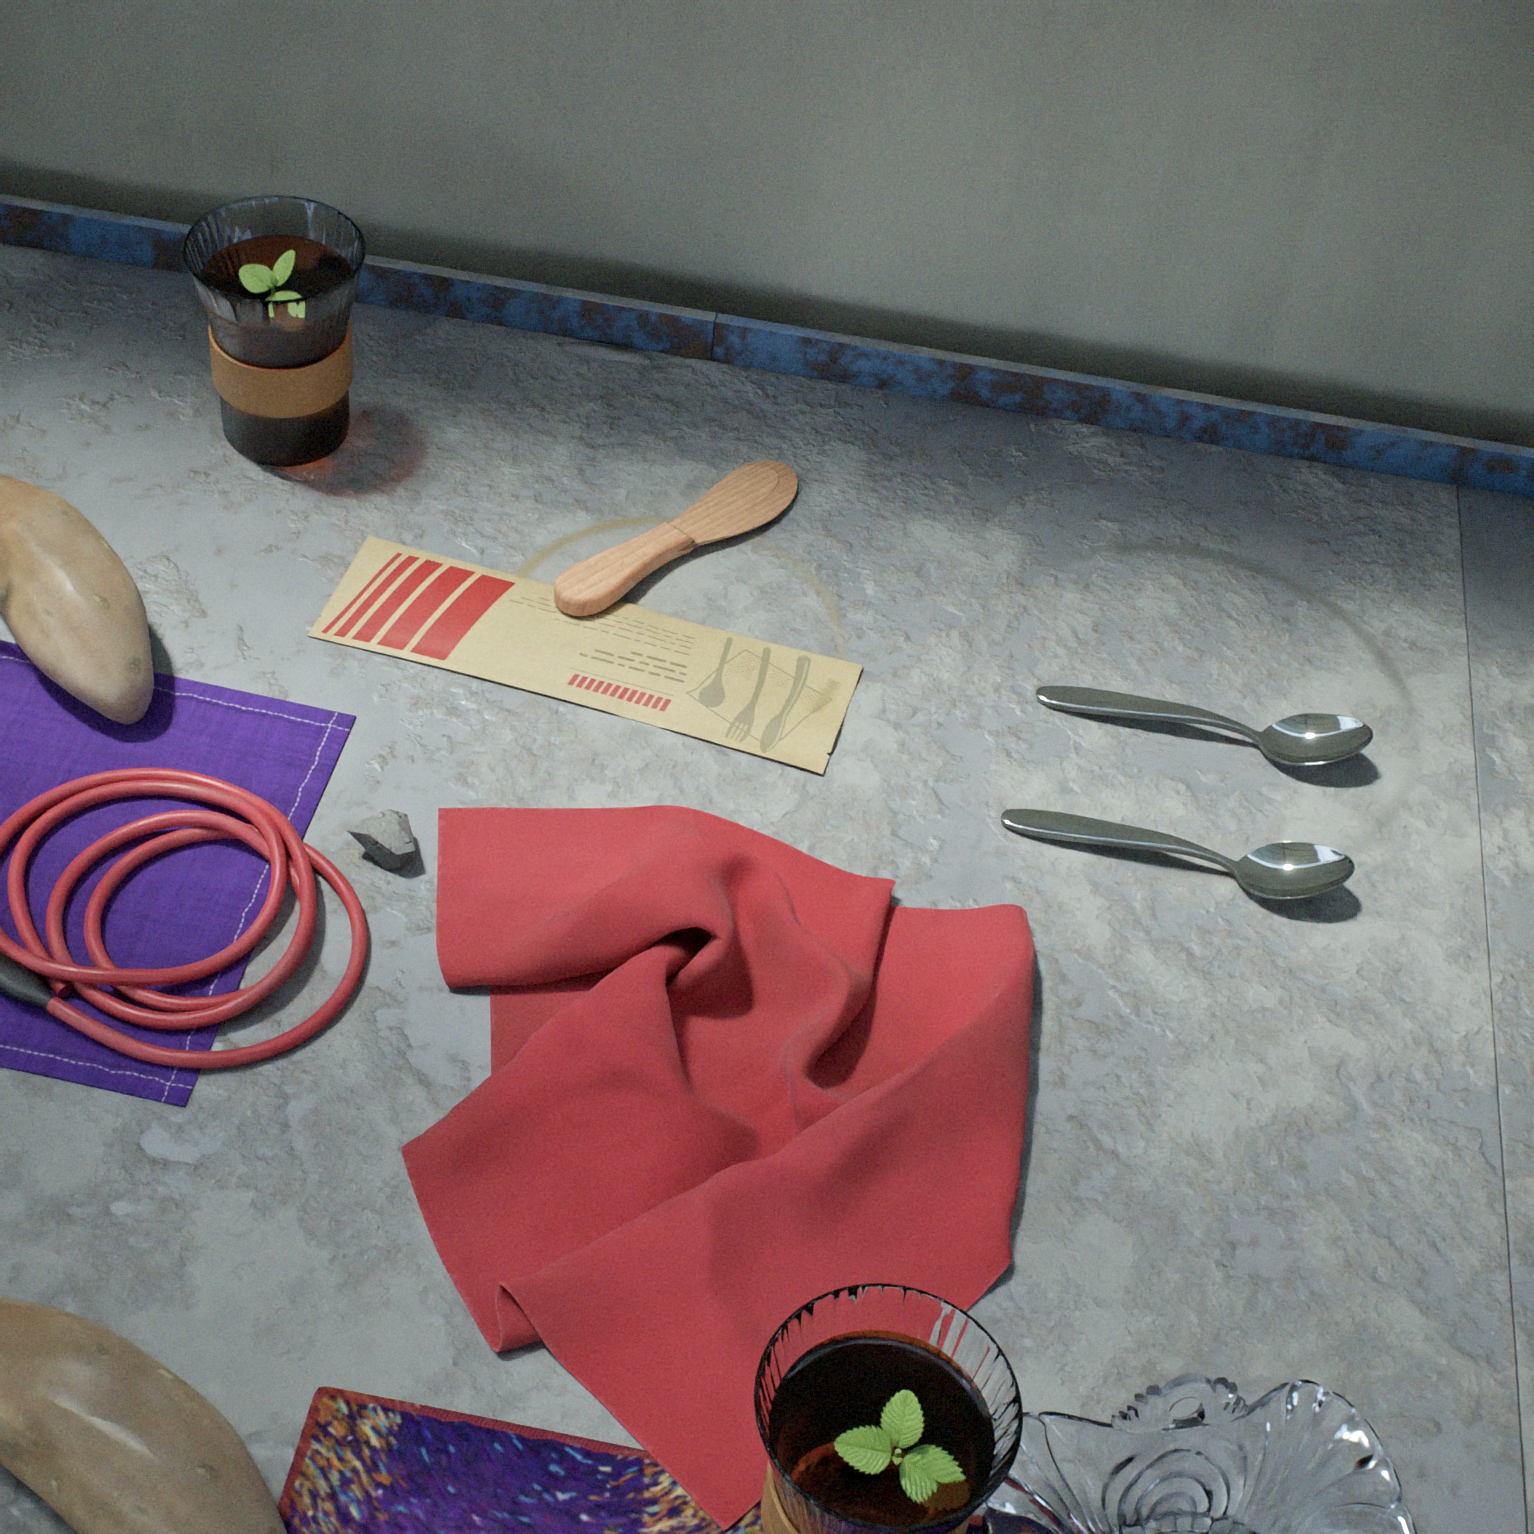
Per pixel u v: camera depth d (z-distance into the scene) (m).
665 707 1.131
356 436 1.248
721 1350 0.902
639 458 1.255
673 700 1.133
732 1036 1.007
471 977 1.007
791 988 1.007
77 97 1.330
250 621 1.151
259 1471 0.862
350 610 1.160
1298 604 1.221
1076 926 1.065
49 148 1.356
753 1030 1.009
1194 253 1.289
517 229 1.345
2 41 1.313
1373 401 1.335
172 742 1.093
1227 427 1.292
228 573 1.172
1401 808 1.130
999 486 1.264
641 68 1.265
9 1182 0.933
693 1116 0.952
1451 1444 0.908
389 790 1.086
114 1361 0.826
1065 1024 1.028
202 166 1.349
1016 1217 0.960
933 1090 0.960
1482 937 1.080
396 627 1.151
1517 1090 1.024
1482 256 1.264
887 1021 1.016
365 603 1.162
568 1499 0.864
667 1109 0.952
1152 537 1.246
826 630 1.179
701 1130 0.953
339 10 1.269
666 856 1.021
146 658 1.087
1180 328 1.322
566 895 1.044
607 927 1.008
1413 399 1.330
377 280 1.312
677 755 1.115
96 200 1.376
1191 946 1.063
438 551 1.195
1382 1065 1.027
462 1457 0.871
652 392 1.293
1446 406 1.330
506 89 1.286
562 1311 0.903
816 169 1.290
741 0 1.229
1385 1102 1.014
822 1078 0.991
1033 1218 0.961
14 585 1.095
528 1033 1.000
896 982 1.031
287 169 1.341
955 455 1.278
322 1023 0.990
